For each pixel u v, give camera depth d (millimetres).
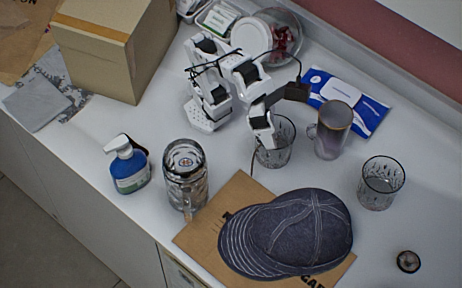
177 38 1544
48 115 1419
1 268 2165
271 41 1381
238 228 1272
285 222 1170
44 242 2214
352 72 1492
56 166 1554
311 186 1338
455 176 1350
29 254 2191
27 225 2247
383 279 1234
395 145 1390
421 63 1365
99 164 1364
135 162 1260
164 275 1560
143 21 1317
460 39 797
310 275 1233
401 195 1327
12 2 1598
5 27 1555
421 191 1332
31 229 2239
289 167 1361
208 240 1270
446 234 1283
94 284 2137
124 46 1262
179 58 1512
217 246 1262
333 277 1231
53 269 2164
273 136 1181
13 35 1544
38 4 1595
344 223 1184
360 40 1449
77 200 1662
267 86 1138
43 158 1595
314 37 1525
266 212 1205
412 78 1408
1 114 1581
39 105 1437
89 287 2131
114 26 1285
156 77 1484
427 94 1390
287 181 1344
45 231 2235
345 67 1499
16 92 1458
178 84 1473
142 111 1435
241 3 1603
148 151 1376
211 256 1253
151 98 1453
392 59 1419
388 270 1244
